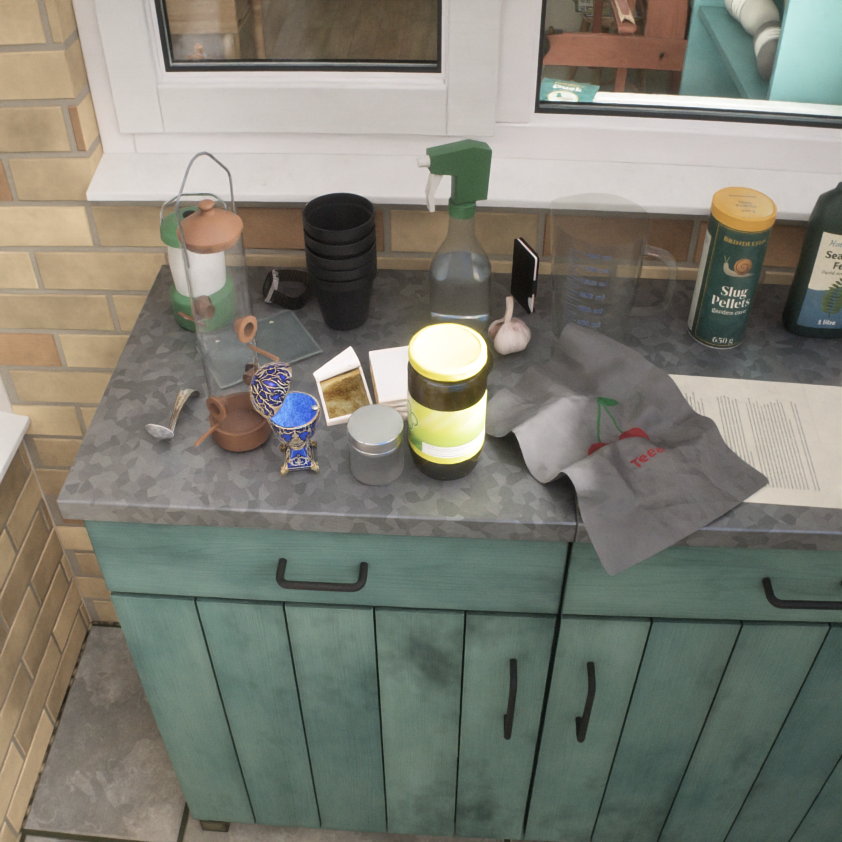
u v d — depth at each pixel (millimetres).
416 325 1261
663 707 1264
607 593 1110
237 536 1083
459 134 1256
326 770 1432
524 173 1272
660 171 1273
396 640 1196
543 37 1198
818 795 1411
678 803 1443
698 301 1204
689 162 1276
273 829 1659
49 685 1774
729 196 1134
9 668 1606
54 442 1639
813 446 1087
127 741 1785
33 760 1703
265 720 1346
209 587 1149
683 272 1335
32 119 1235
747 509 1017
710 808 1450
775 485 1042
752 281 1156
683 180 1261
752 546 1011
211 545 1096
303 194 1254
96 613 1972
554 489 1041
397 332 1250
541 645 1185
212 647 1233
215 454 1084
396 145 1289
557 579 1098
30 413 1596
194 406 1145
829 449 1084
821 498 1027
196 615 1189
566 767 1384
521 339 1189
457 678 1244
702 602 1112
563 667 1214
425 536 1063
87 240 1360
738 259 1130
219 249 916
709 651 1175
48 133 1248
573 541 1024
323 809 1520
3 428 1569
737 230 1107
